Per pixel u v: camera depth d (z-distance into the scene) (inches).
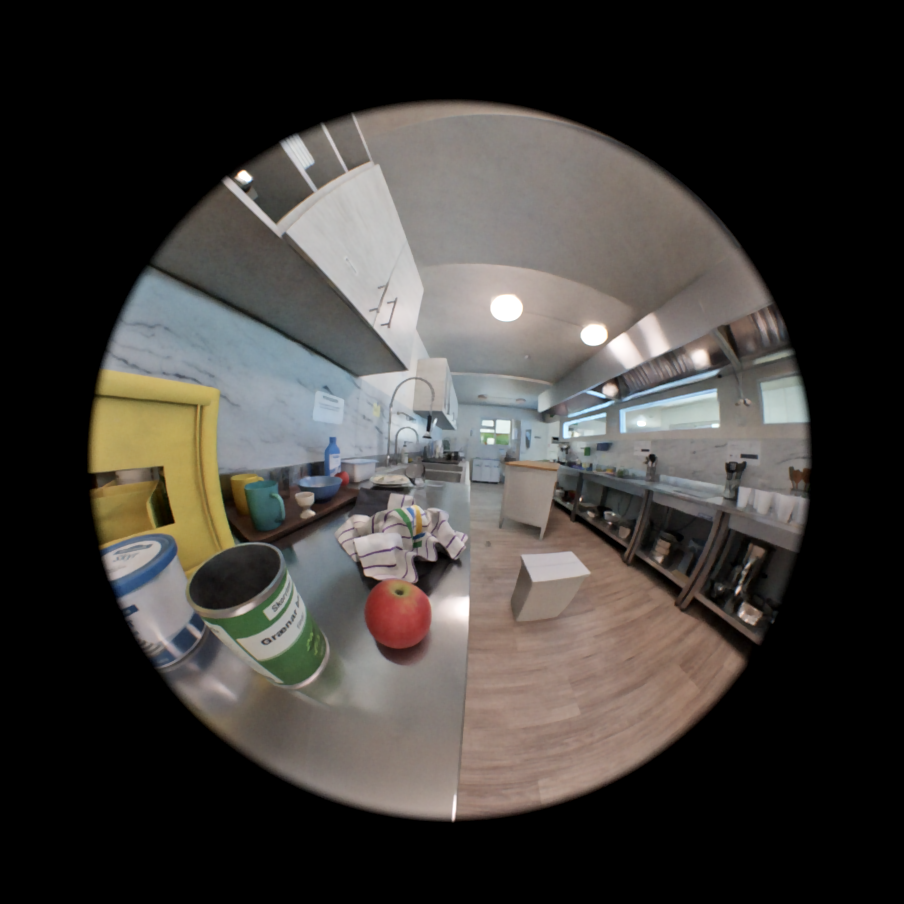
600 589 28.62
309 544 8.38
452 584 7.53
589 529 68.36
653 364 30.42
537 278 26.90
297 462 19.52
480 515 94.98
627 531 39.86
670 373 24.87
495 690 10.33
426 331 63.33
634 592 21.34
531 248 16.68
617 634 12.82
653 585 19.34
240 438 9.76
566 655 13.80
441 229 14.82
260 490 7.17
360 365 27.12
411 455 74.02
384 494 20.55
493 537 69.39
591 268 15.28
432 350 81.11
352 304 11.40
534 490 66.90
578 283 22.87
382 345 21.02
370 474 30.85
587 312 32.49
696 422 38.25
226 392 6.91
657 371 30.48
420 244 18.97
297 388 17.47
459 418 199.99
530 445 183.48
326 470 22.71
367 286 12.03
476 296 40.11
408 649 3.52
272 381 12.87
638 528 33.88
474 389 137.79
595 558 43.98
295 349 14.84
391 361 26.71
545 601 24.47
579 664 10.70
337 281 7.97
